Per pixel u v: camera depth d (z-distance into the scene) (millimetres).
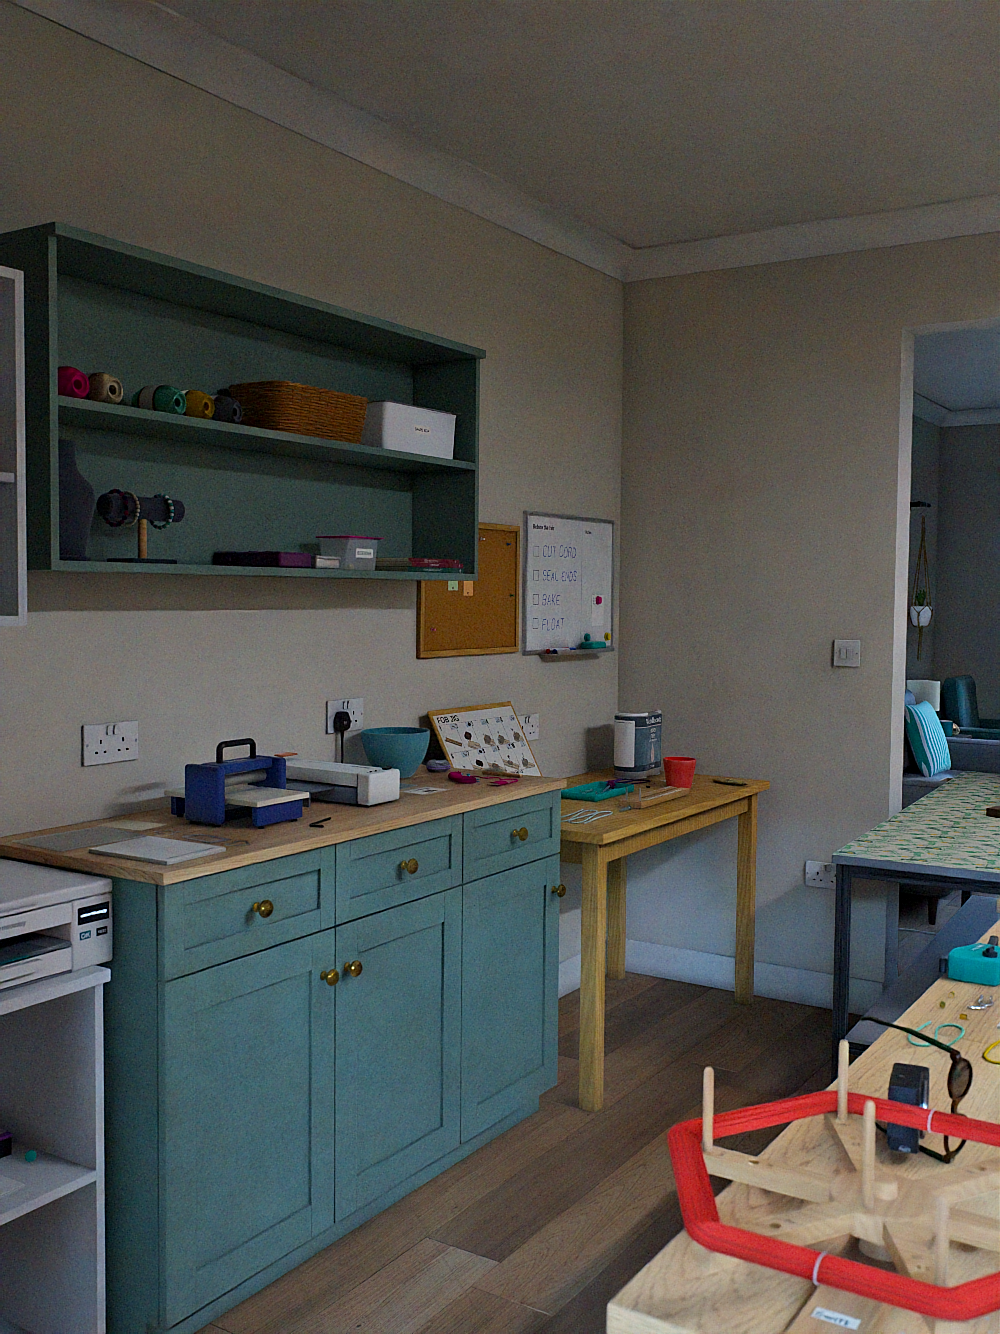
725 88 3081
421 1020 2899
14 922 2103
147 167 2769
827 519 4269
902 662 4267
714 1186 3017
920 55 2882
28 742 2569
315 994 2573
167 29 2733
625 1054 3878
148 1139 2269
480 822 3059
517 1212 2881
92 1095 2245
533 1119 3392
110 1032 2311
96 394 2488
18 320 2241
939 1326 1006
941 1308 1000
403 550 3569
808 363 4281
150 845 2405
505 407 4004
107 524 2700
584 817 3607
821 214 4089
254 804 2602
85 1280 2276
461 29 2772
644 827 3558
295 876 2520
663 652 4612
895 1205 1193
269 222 3090
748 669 4440
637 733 4340
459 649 3820
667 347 4554
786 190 3850
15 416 2247
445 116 3279
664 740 4624
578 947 4540
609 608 4622
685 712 4575
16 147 2493
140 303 2751
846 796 4273
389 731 3472
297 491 3193
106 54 2666
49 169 2559
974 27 2738
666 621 4600
